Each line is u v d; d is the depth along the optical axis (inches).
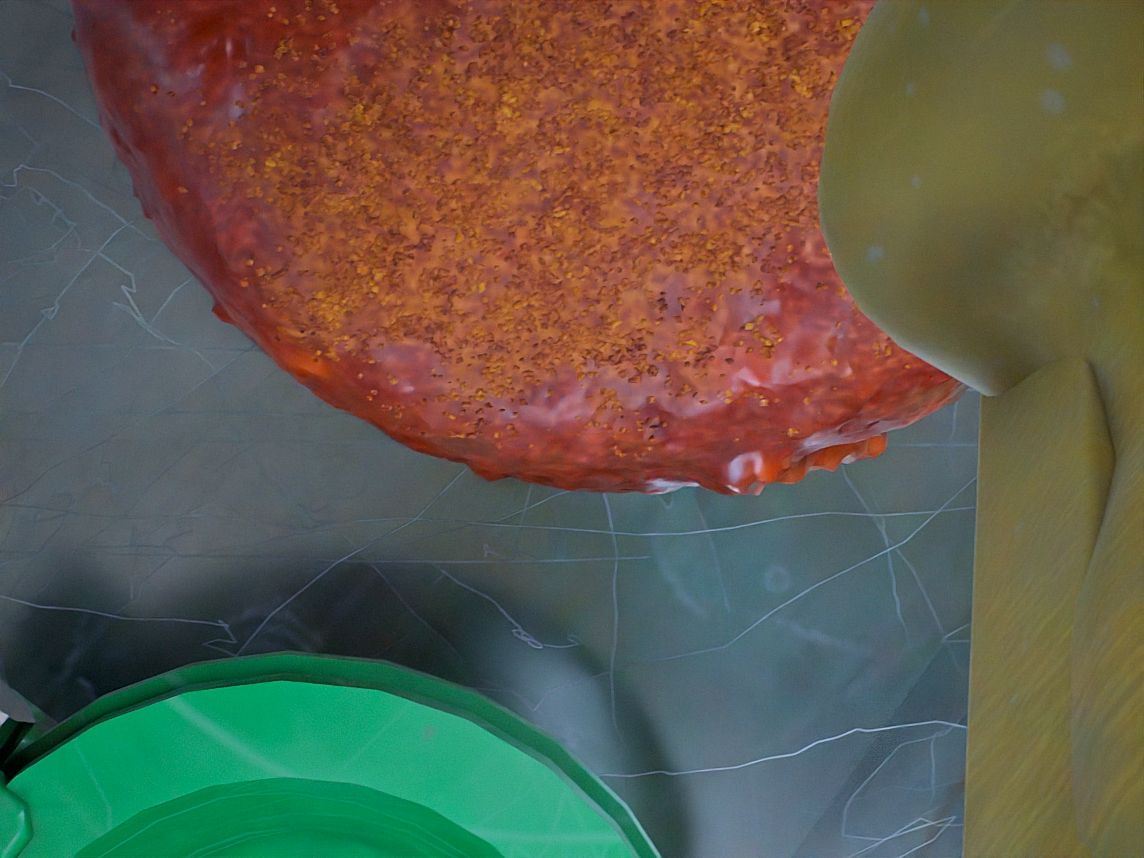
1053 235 3.38
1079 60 3.30
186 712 10.82
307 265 9.65
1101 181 3.34
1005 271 3.42
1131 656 2.80
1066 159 3.35
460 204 9.57
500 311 9.66
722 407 9.79
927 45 3.40
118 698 11.04
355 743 10.85
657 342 9.71
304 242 9.63
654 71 9.52
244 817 11.21
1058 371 3.41
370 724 10.84
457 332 9.67
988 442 3.51
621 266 9.63
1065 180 3.36
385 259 9.62
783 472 10.28
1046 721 2.96
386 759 10.87
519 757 10.88
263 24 9.50
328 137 9.52
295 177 9.58
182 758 10.84
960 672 12.27
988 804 2.99
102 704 11.04
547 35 9.47
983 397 3.60
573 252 9.61
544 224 9.60
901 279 3.47
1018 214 3.39
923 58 3.41
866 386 9.77
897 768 12.32
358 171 9.55
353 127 9.51
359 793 10.97
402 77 9.49
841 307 9.67
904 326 3.51
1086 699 2.86
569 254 9.62
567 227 9.60
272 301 9.74
